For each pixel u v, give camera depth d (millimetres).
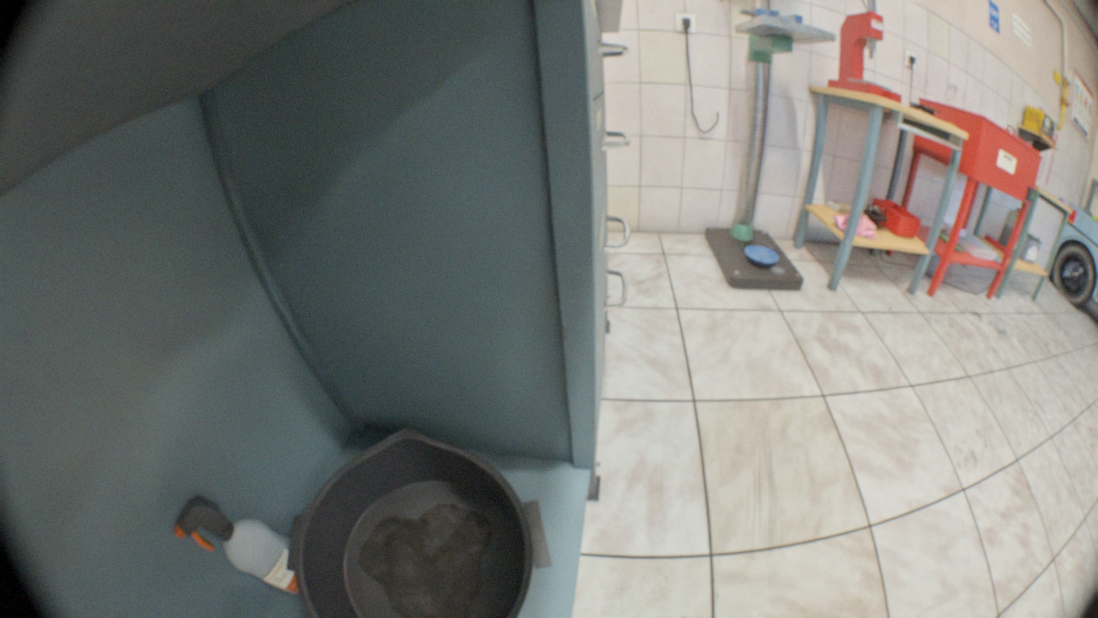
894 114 693
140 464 171
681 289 1237
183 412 262
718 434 729
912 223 979
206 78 208
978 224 1048
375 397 569
